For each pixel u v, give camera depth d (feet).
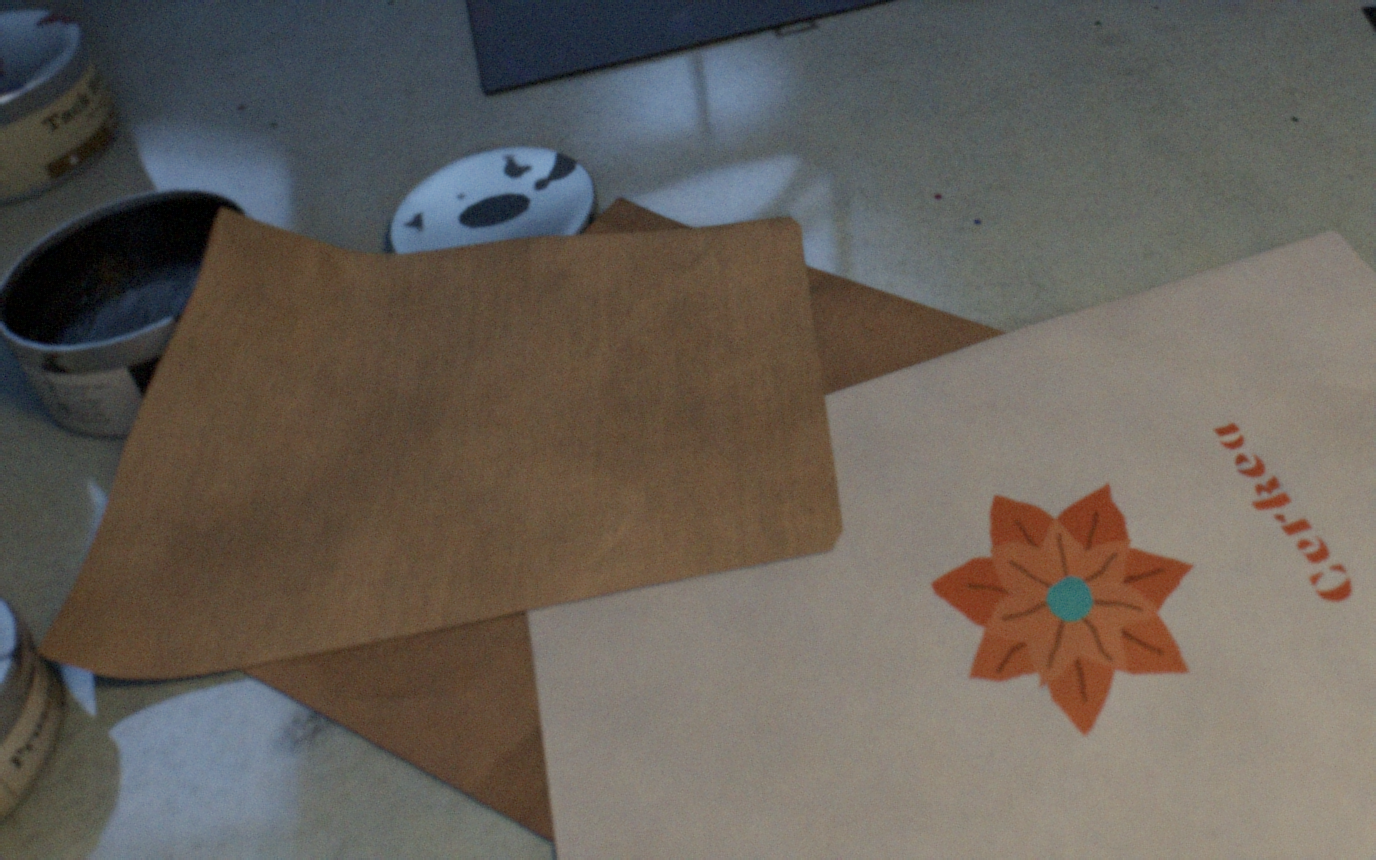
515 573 1.260
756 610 1.238
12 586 1.252
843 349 1.527
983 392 1.471
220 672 1.183
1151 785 1.108
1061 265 1.663
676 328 1.546
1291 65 2.065
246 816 1.079
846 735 1.138
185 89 1.950
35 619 1.223
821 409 1.439
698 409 1.441
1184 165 1.843
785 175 1.806
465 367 1.486
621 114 1.919
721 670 1.186
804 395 1.456
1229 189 1.800
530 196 1.719
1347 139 1.903
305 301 1.490
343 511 1.321
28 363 1.345
